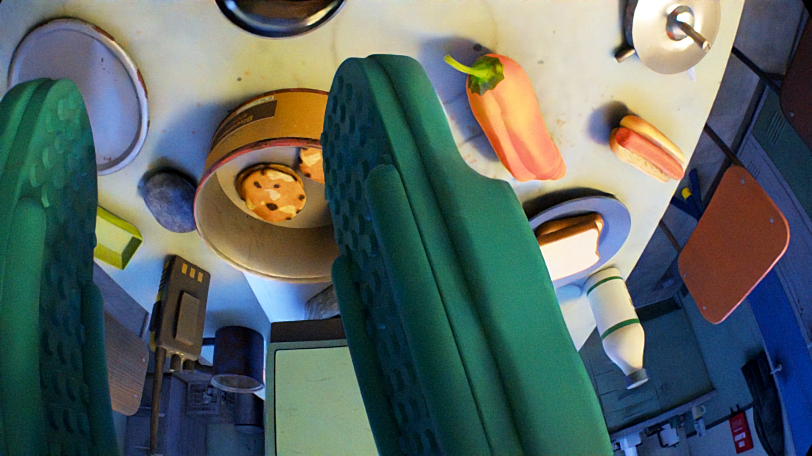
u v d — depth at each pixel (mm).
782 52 996
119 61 237
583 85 320
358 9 253
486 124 295
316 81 295
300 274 386
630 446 2106
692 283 808
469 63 298
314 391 389
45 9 181
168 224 363
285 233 409
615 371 2407
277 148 336
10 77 200
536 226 455
